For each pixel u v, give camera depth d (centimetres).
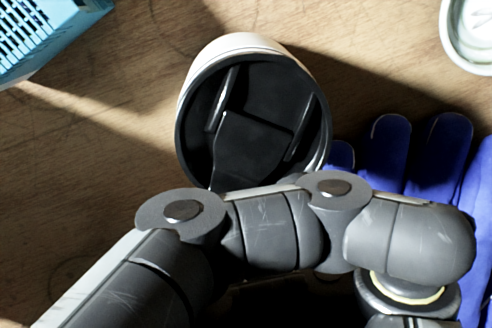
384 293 12.1
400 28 35.2
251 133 22.3
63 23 25.1
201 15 33.9
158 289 8.9
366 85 36.7
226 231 10.7
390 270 11.1
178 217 10.7
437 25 35.3
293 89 22.4
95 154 37.5
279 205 11.2
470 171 38.4
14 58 25.7
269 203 11.2
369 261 11.2
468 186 38.5
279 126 23.1
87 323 7.9
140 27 33.9
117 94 35.7
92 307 8.3
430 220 10.7
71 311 8.3
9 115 35.9
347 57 35.8
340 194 11.5
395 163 37.5
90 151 37.4
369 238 11.0
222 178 22.8
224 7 33.8
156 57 34.8
